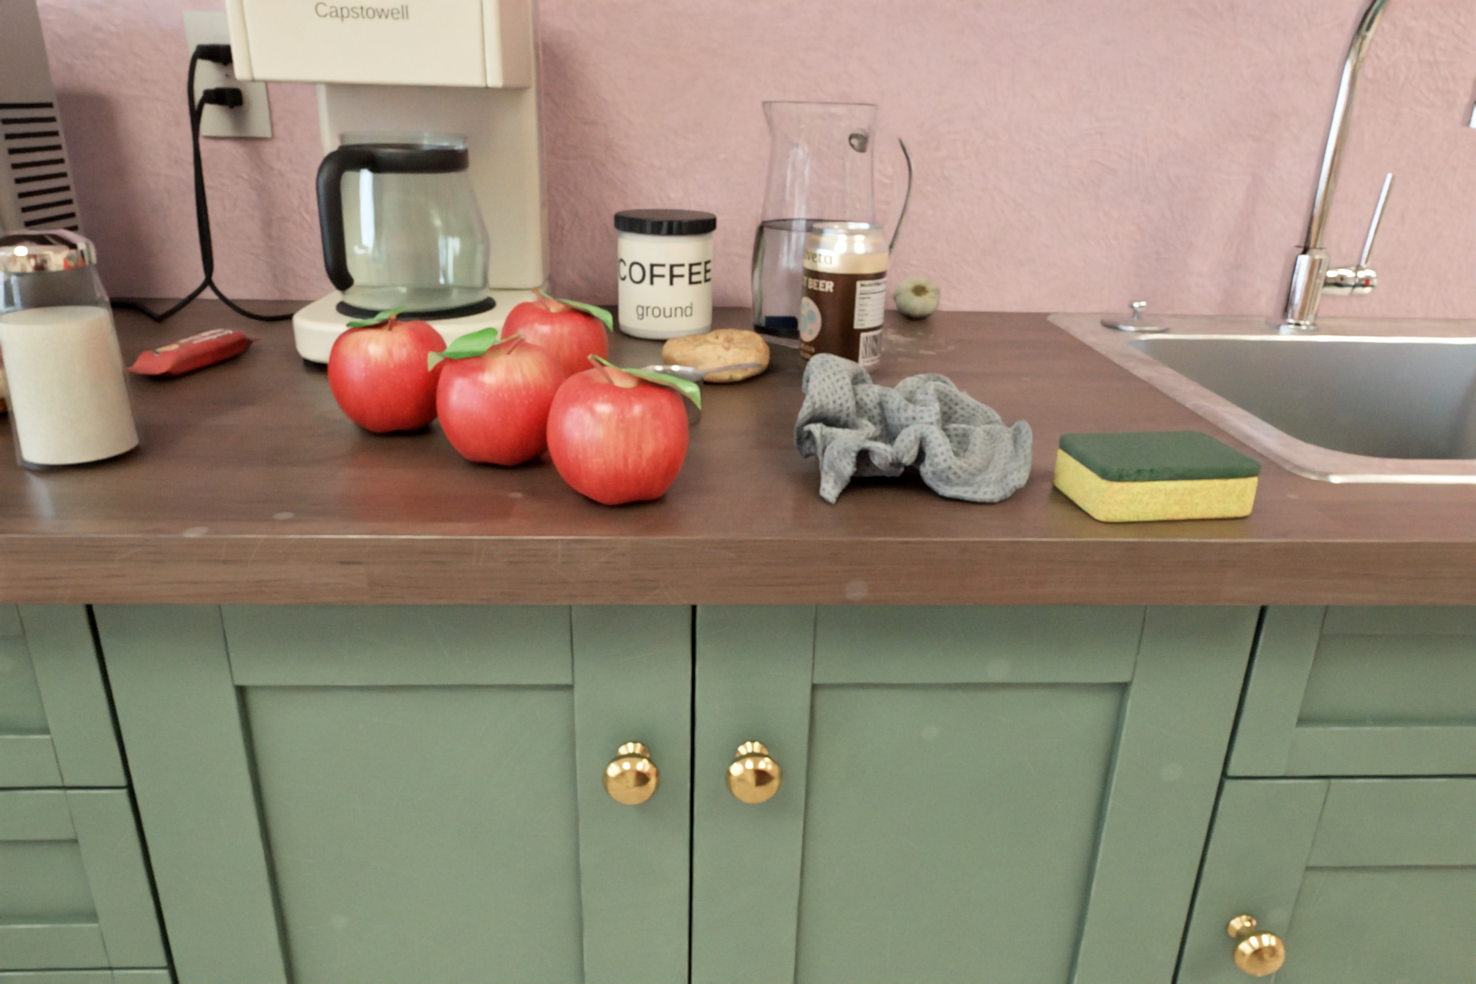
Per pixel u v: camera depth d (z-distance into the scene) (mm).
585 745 626
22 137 886
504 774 640
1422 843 686
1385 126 1078
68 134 1021
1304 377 1045
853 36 1022
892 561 545
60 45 992
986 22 1023
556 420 552
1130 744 645
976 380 849
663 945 687
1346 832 679
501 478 608
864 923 698
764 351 830
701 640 603
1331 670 641
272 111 1022
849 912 694
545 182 973
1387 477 642
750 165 1063
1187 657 623
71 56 996
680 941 686
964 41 1029
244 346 859
